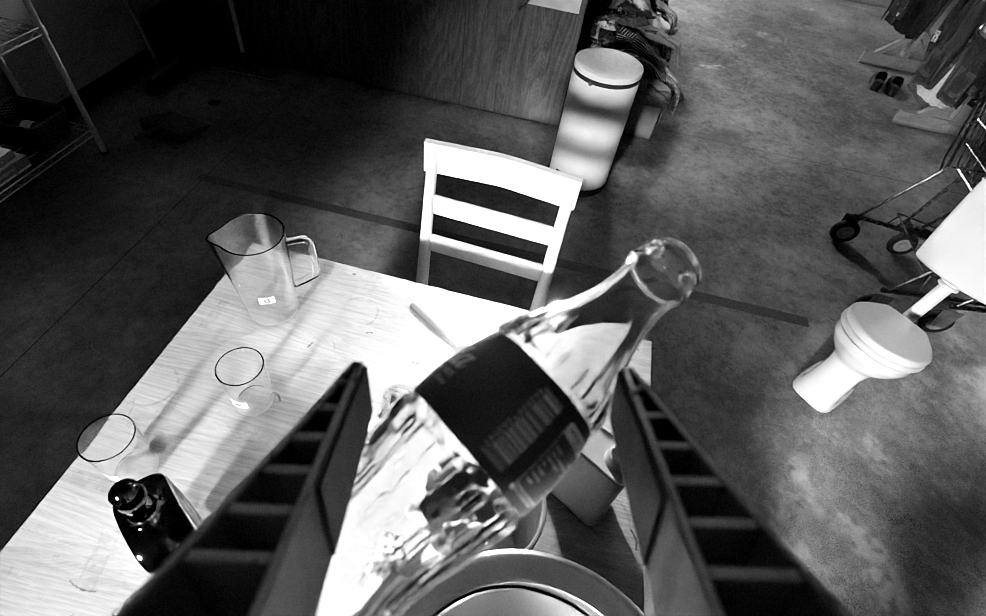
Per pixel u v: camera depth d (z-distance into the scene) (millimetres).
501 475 139
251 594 101
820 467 1764
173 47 2942
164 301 1954
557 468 148
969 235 1711
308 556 109
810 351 2096
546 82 2853
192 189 2377
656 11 3746
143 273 2032
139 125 2655
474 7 2662
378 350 1004
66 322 1854
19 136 2177
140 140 2575
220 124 2727
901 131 3397
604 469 710
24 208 2199
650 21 3409
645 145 2989
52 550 733
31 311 1870
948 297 2134
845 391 1761
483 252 1375
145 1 2888
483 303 1106
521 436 140
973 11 3035
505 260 1372
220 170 2483
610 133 2392
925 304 1887
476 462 138
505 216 1290
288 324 1023
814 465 1767
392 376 969
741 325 2152
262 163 2548
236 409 897
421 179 2585
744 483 1701
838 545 1598
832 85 3756
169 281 2018
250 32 3064
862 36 4455
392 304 1081
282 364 963
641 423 129
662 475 114
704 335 2098
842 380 1746
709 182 2807
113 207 2253
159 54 3068
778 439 1819
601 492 741
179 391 909
